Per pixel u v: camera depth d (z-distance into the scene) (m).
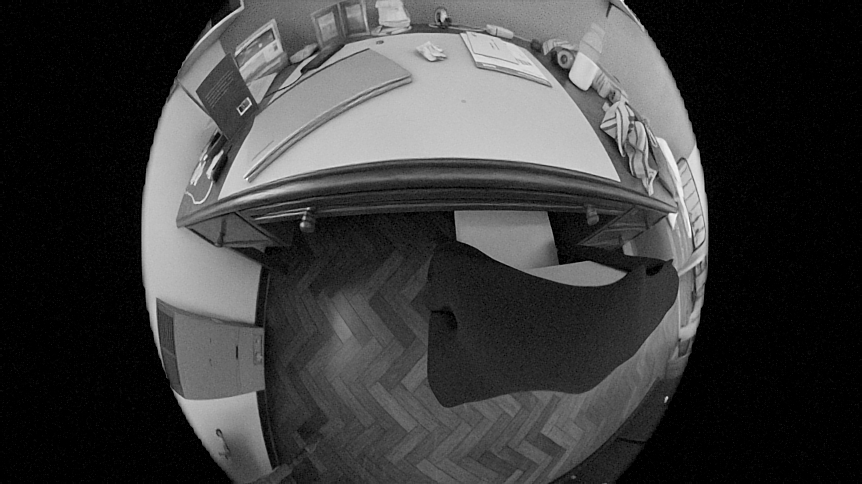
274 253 0.920
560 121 0.234
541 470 0.443
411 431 0.616
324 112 0.212
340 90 0.232
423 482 0.494
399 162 0.195
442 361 0.207
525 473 0.458
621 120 0.187
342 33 0.417
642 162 0.170
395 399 0.677
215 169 0.203
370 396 0.676
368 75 0.246
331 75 0.263
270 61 0.343
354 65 0.271
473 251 0.385
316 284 0.862
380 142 0.203
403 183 0.207
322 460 0.503
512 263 0.439
